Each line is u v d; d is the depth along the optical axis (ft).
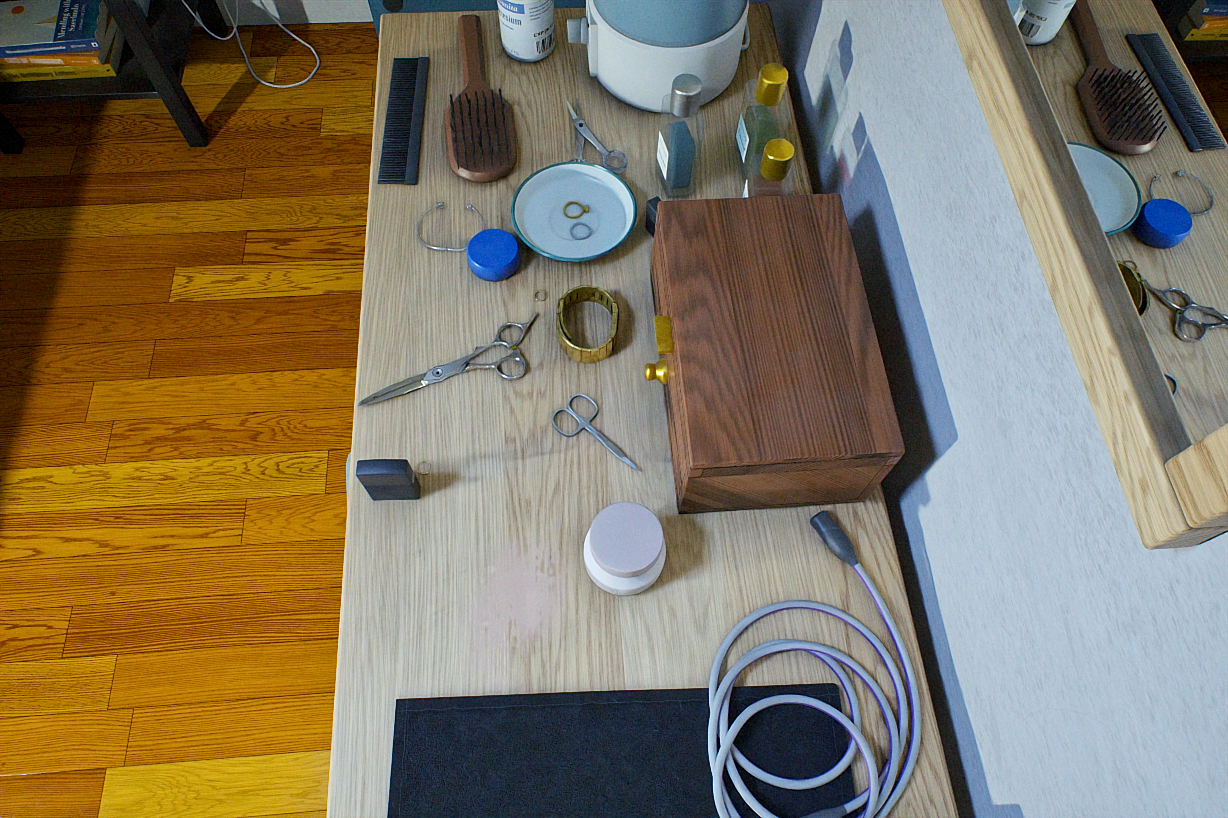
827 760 1.912
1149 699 1.328
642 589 2.050
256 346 5.178
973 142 1.779
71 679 4.278
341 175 5.802
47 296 5.295
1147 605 1.319
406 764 1.882
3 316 5.221
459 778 1.873
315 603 4.485
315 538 4.645
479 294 2.466
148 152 5.844
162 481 4.767
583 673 1.994
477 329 2.412
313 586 4.526
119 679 4.284
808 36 2.855
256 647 4.375
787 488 2.054
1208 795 1.213
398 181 2.634
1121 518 1.370
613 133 2.764
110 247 5.476
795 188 2.682
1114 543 1.391
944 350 1.972
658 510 2.183
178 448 4.860
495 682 1.979
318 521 4.689
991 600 1.818
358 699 1.953
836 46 2.585
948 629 2.039
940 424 2.017
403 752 1.893
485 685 1.975
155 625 4.410
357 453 2.229
